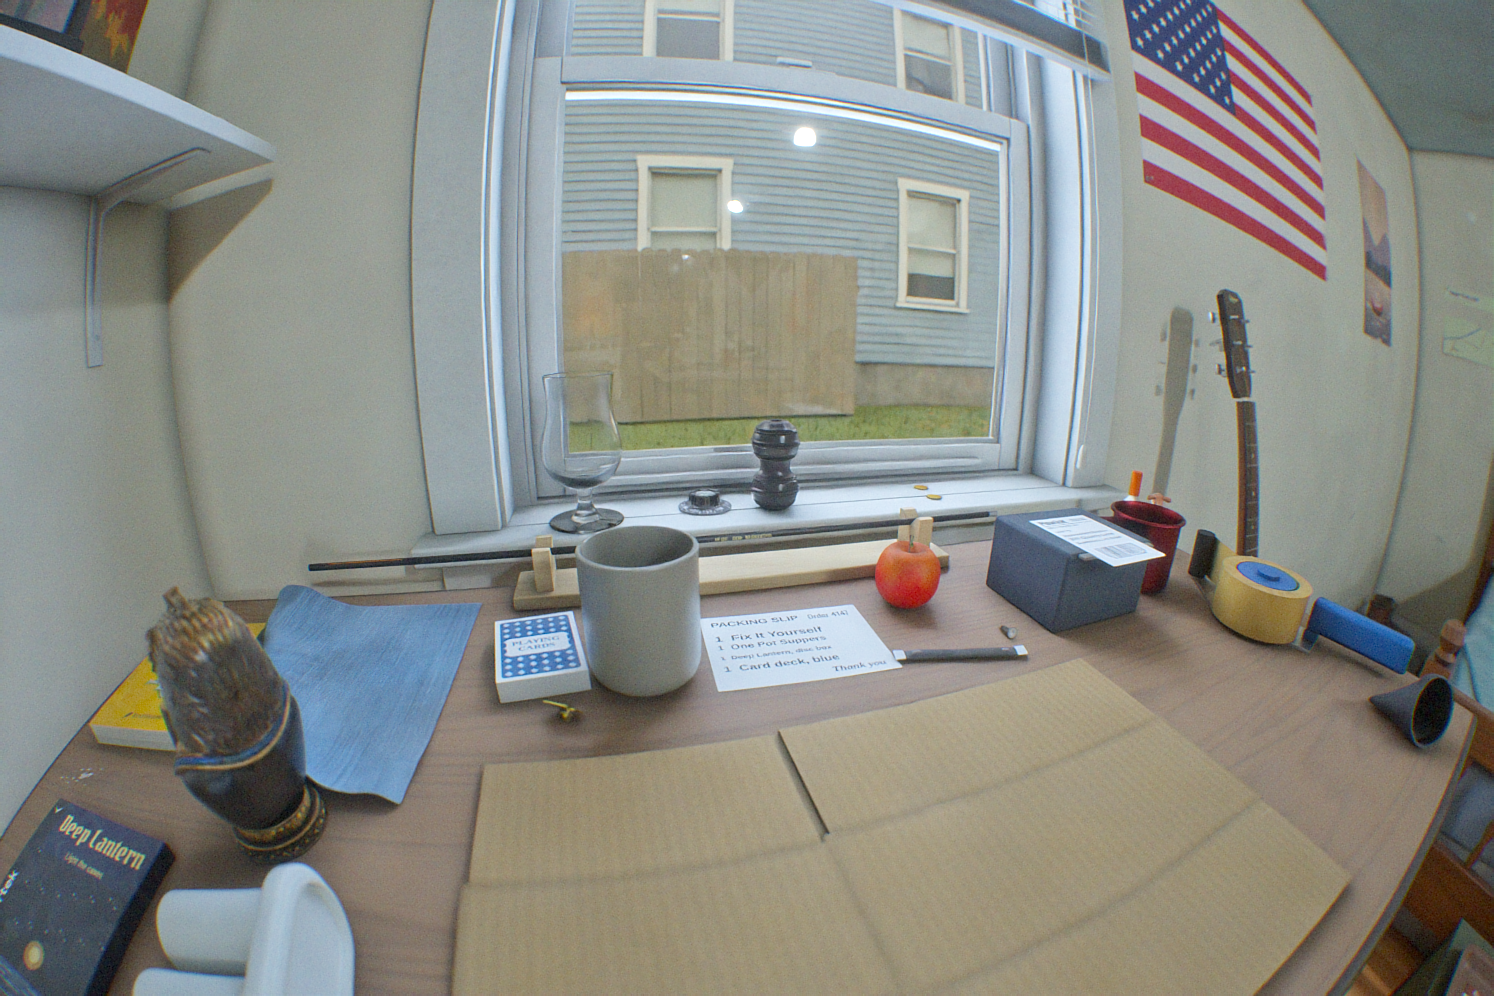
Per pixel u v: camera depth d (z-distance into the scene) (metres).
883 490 0.776
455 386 0.555
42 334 0.220
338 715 0.328
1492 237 0.676
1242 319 0.696
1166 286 0.768
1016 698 0.367
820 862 0.247
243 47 0.350
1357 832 0.179
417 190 0.480
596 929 0.205
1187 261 0.767
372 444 0.561
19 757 0.156
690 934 0.207
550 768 0.305
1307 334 0.932
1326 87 0.757
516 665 0.387
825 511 0.688
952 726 0.344
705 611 0.513
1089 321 0.727
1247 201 0.770
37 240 0.182
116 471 0.357
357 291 0.508
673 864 0.245
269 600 0.479
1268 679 0.352
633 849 0.253
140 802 0.195
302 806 0.227
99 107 0.137
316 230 0.471
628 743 0.342
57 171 0.162
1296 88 0.729
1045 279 0.790
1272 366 0.911
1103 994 0.153
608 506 0.700
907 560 0.490
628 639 0.358
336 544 0.579
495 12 0.432
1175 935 0.169
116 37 0.169
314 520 0.564
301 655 0.370
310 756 0.277
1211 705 0.337
